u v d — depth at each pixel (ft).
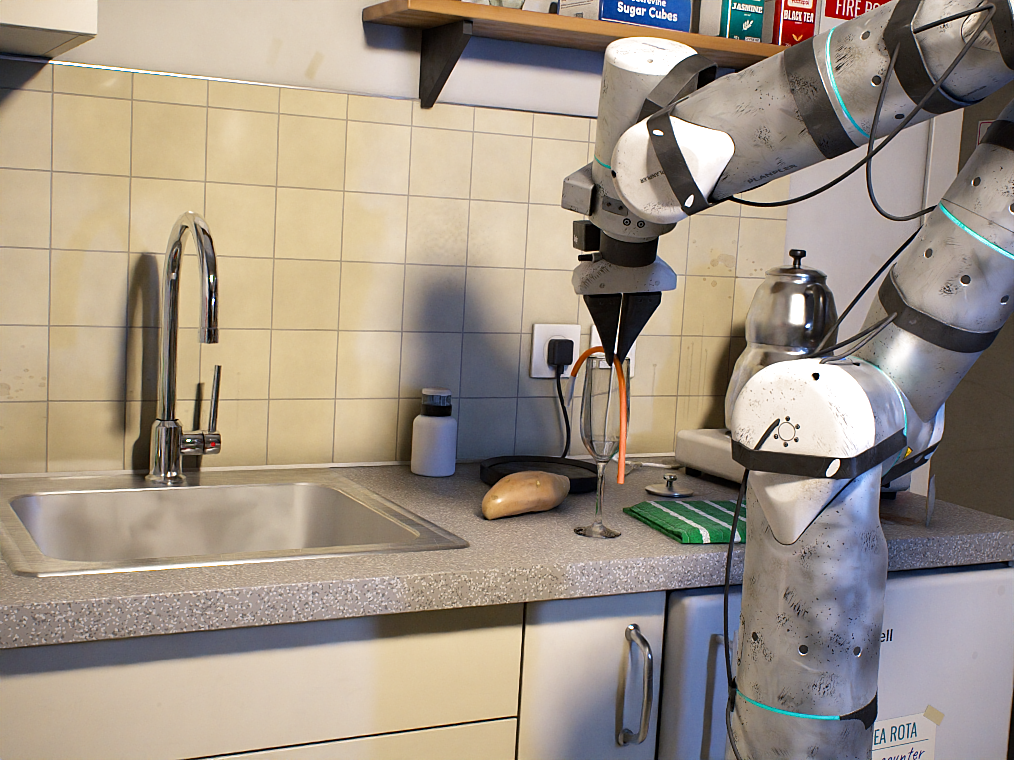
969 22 3.504
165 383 5.894
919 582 5.747
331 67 6.329
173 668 4.439
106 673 4.341
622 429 5.075
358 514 5.789
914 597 5.734
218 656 4.504
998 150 3.665
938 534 5.798
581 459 7.177
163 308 5.864
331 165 6.358
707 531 5.377
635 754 5.337
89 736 4.343
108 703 4.357
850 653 3.846
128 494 5.748
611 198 4.717
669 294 7.312
